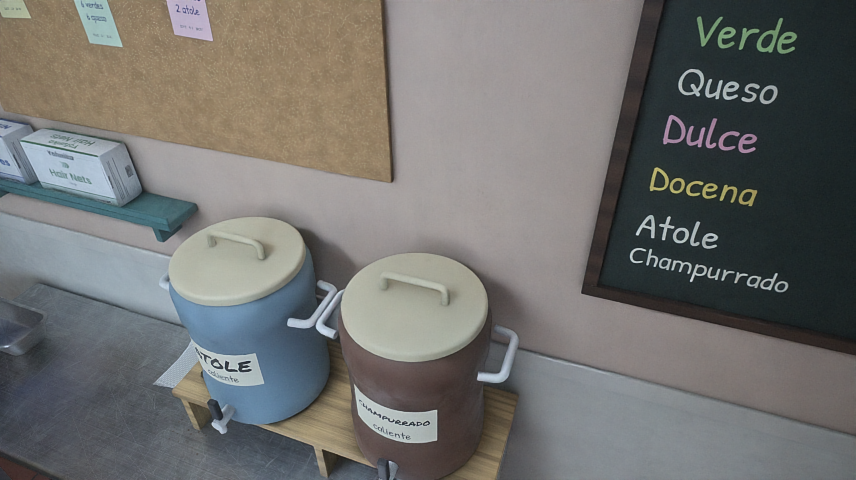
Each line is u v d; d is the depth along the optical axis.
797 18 0.573
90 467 1.091
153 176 1.113
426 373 0.744
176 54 0.893
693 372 0.902
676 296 0.823
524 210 0.839
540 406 1.092
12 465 1.957
